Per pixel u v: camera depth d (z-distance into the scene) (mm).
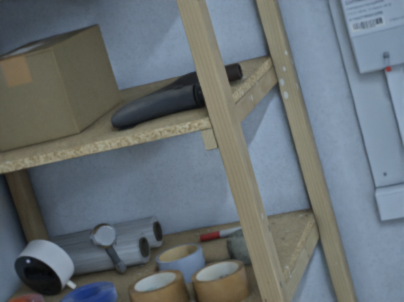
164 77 2133
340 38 1990
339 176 2092
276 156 2116
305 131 2031
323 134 2075
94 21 2139
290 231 2006
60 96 1749
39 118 1769
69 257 2087
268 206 2154
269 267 1616
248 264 1888
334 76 2034
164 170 2195
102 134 1689
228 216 2186
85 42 1877
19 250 2285
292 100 2020
